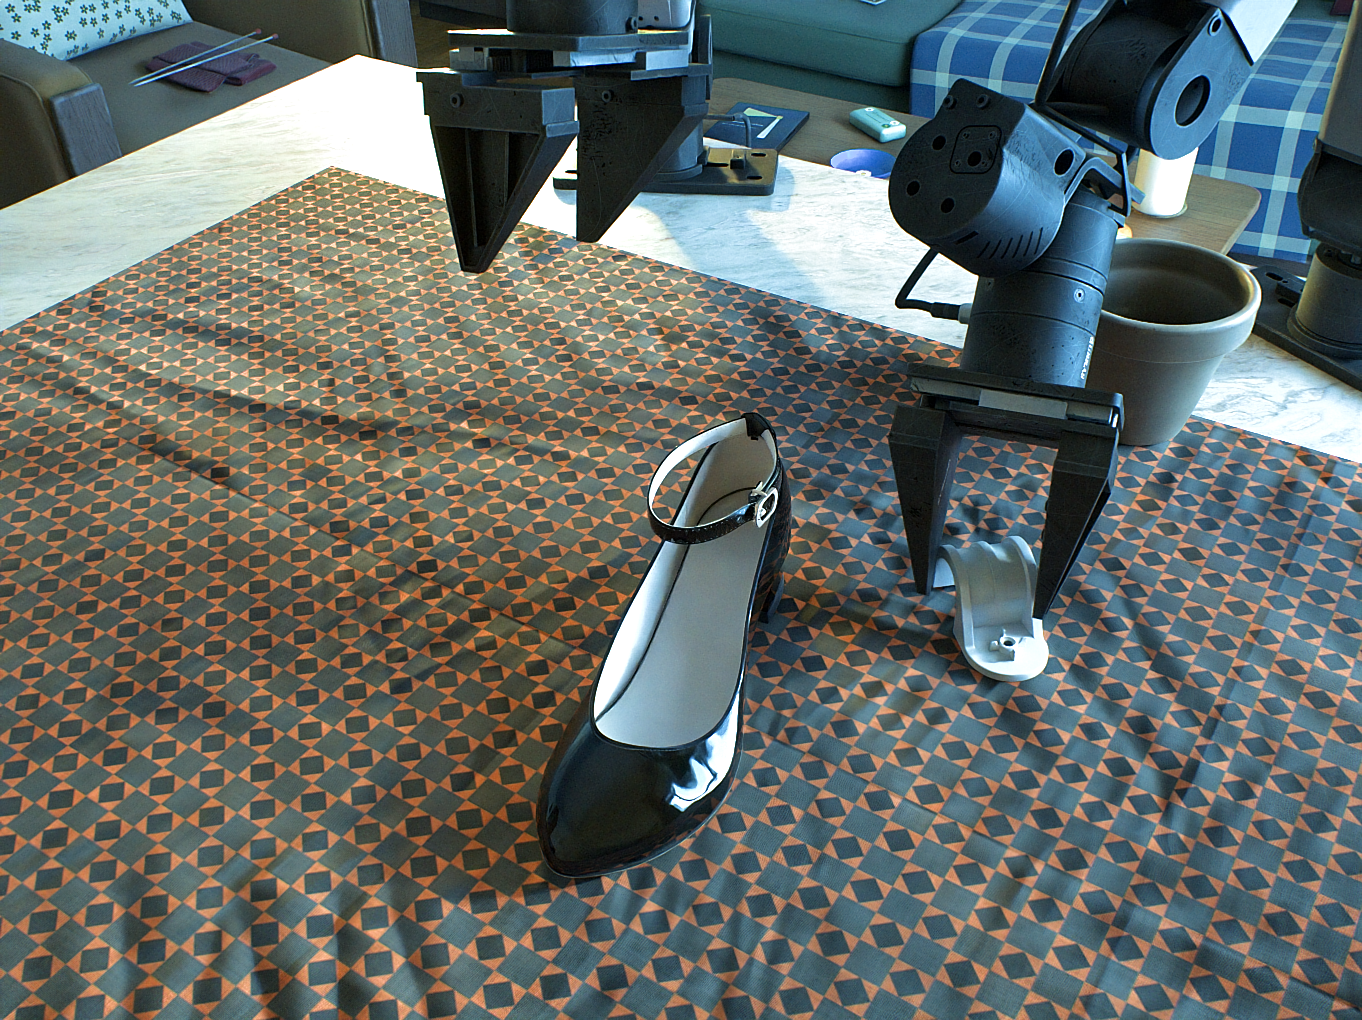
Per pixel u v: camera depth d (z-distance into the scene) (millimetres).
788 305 974
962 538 760
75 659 701
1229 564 737
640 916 568
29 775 639
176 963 556
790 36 2786
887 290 989
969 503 785
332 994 543
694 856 592
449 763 638
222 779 634
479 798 621
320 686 681
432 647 701
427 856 596
